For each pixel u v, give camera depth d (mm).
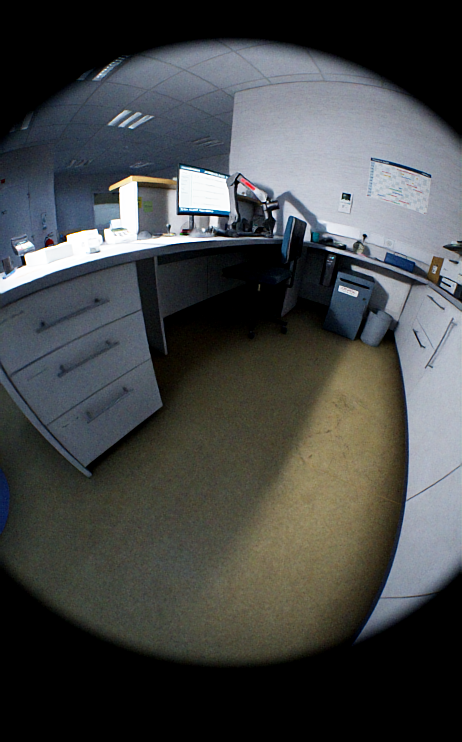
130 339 618
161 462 728
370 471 694
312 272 1941
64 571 278
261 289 2420
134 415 755
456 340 558
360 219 1412
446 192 756
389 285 1525
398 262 1161
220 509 596
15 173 1135
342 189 1350
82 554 362
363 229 1444
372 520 514
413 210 1063
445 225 928
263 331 1653
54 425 453
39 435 699
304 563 425
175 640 177
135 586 325
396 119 600
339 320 1638
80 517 473
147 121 1663
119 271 490
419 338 997
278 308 2090
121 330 575
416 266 1293
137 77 613
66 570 285
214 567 423
